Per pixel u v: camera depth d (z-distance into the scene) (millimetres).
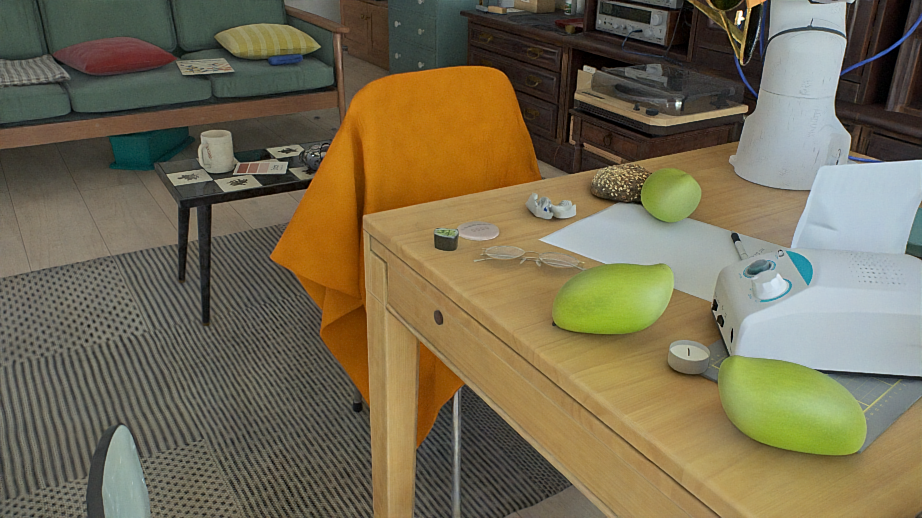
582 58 3497
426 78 1663
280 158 2446
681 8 3047
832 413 628
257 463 1765
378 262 1106
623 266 803
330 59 3731
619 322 795
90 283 2525
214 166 2295
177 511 1627
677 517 676
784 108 1218
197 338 2238
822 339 746
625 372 770
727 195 1220
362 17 5472
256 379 2060
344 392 2016
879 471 646
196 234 2903
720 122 2481
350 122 1575
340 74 3690
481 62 4047
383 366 1171
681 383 755
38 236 2859
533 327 845
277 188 2241
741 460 655
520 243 1041
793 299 741
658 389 745
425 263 983
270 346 2207
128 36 3635
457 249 1020
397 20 4910
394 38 4997
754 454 662
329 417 1921
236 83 3421
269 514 1624
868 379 761
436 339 1008
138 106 3274
